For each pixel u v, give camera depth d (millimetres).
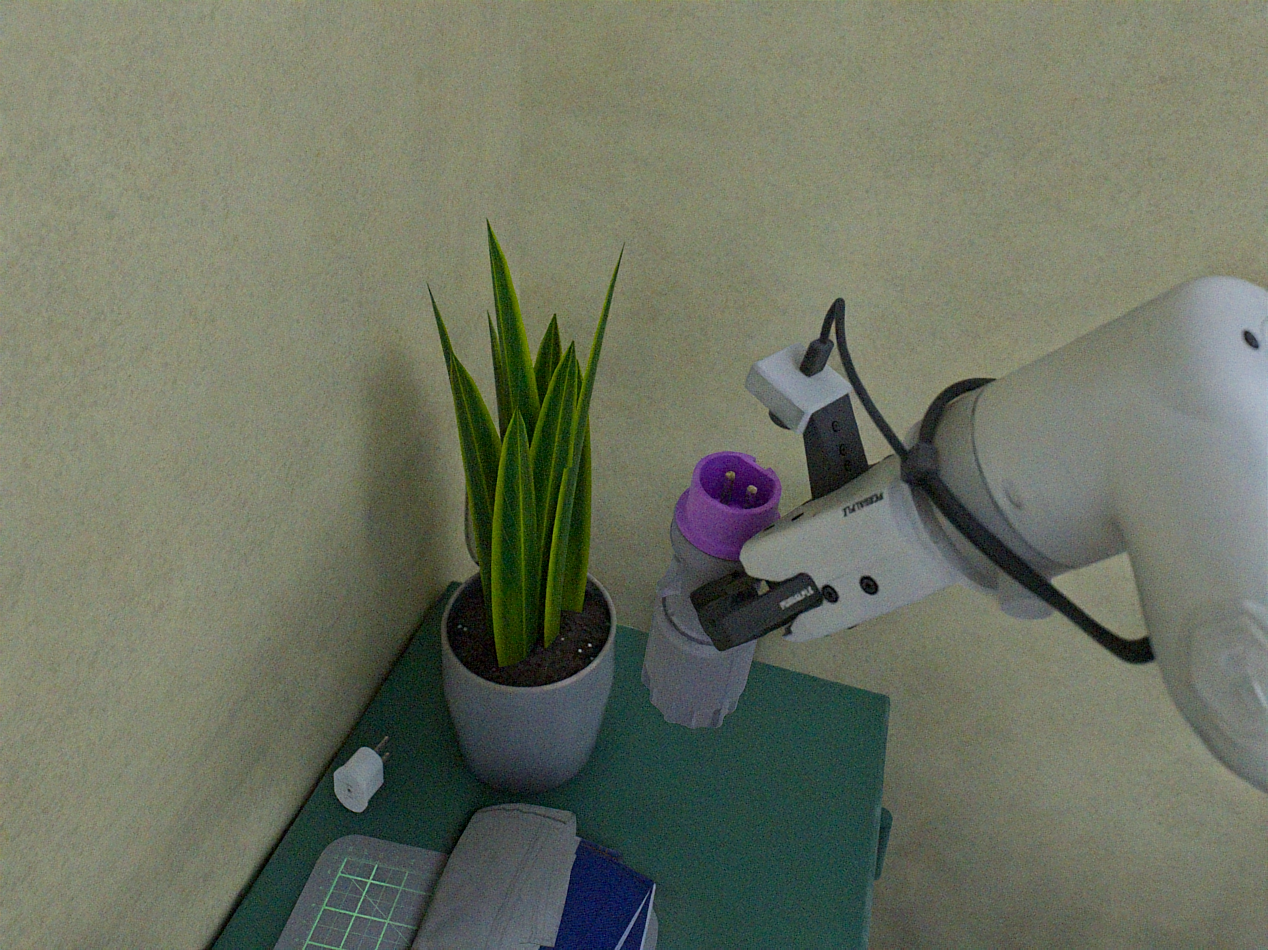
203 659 712
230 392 693
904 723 1277
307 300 766
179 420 647
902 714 1272
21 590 545
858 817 875
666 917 792
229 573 725
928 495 398
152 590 647
